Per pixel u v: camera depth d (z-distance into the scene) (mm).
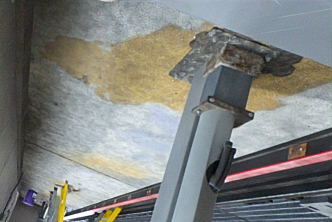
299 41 185
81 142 3013
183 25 1271
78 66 1829
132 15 1325
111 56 1625
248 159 1993
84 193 5314
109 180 3884
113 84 1856
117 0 139
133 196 3840
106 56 1641
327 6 162
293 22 176
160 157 2581
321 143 1523
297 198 2237
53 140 3309
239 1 177
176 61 1473
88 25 1483
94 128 2572
